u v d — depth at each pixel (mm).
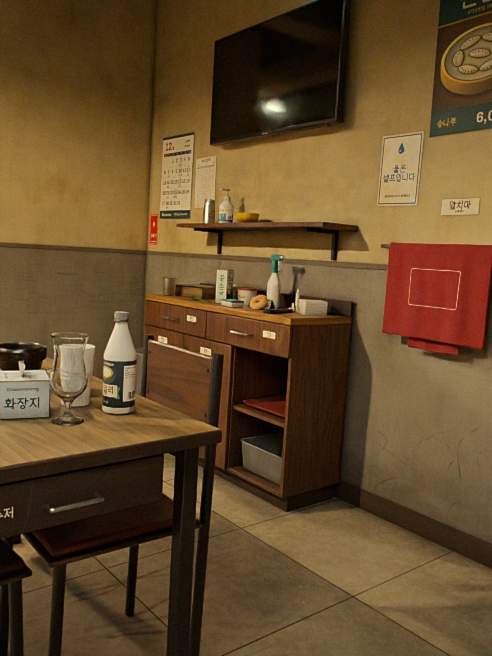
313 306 2729
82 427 1309
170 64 3921
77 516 1161
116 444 1209
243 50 3194
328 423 2753
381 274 2649
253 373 2946
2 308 3651
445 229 2402
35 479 1099
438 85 2406
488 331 2270
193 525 1382
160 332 3339
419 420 2517
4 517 1071
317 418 2703
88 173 3883
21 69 3552
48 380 1358
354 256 2769
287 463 2620
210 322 2971
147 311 3443
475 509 2331
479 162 2283
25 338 3760
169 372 1679
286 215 3112
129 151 4039
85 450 1162
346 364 2780
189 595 1400
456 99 2347
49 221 3765
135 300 4202
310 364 2633
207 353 2998
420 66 2471
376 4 2634
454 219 2371
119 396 1414
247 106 3181
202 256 3689
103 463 1176
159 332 3348
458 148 2349
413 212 2516
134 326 4223
